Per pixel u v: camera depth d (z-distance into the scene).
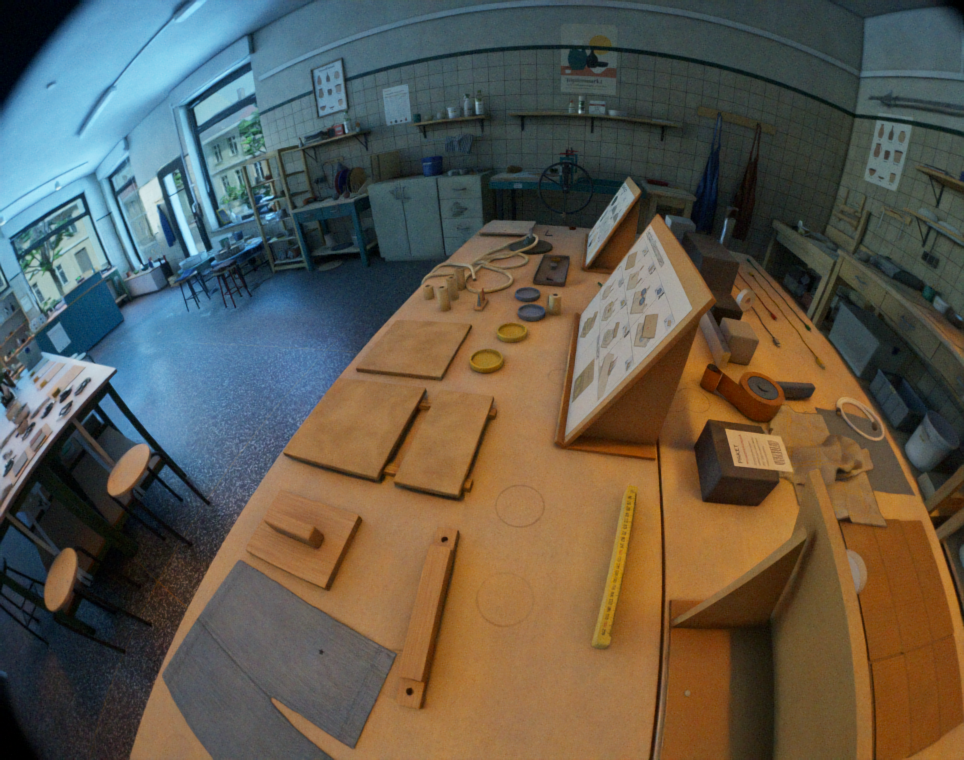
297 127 2.743
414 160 3.002
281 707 0.275
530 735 0.282
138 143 2.577
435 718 0.295
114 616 0.785
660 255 0.543
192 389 2.036
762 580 0.222
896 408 1.308
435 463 0.539
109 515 0.975
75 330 2.702
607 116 2.258
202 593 0.367
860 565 0.307
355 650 0.346
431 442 0.570
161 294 4.268
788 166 2.190
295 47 2.006
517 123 2.604
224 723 0.235
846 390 0.683
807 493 0.184
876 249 1.766
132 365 2.446
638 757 0.251
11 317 1.808
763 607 0.274
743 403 0.618
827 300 1.891
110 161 2.634
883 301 1.298
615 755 0.256
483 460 0.572
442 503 0.513
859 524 0.414
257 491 0.517
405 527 0.482
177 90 2.044
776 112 1.877
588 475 0.545
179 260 4.350
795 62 1.450
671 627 0.358
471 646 0.362
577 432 0.549
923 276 1.292
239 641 0.326
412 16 1.856
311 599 0.391
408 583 0.420
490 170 2.972
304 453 0.553
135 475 0.900
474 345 0.815
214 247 3.940
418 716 0.295
